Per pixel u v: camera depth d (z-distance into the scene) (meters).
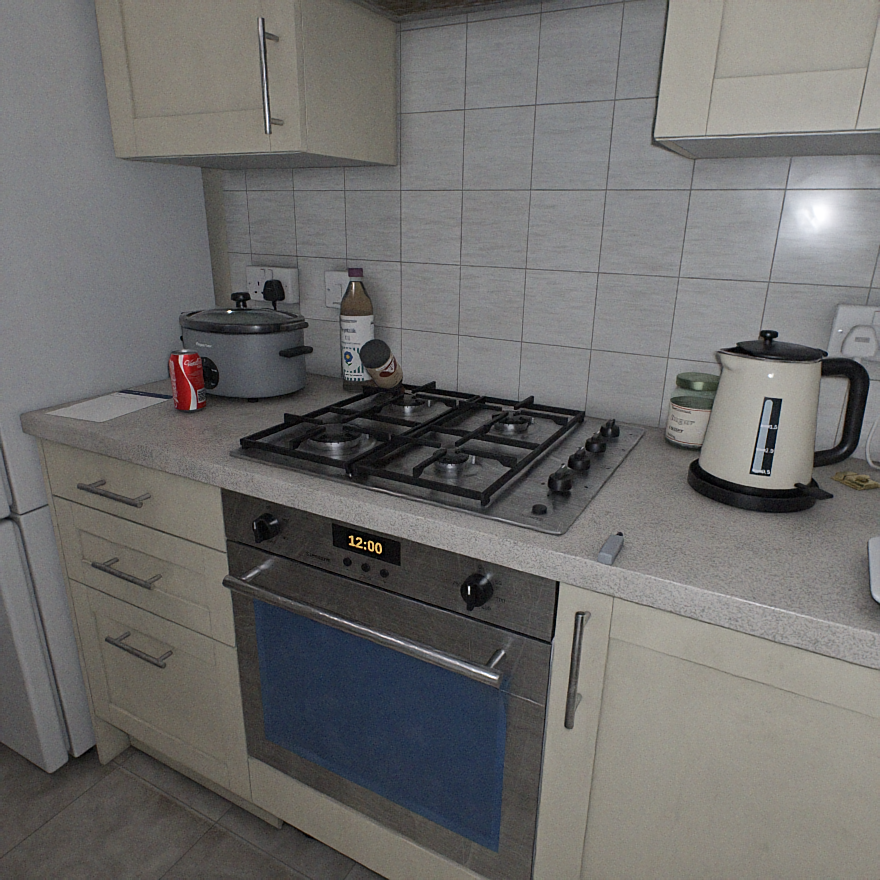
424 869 1.124
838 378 1.114
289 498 0.992
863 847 0.745
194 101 1.223
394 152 1.379
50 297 1.325
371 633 0.938
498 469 1.037
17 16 1.186
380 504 0.917
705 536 0.842
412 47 1.305
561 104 1.202
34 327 1.308
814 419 0.906
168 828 1.441
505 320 1.376
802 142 0.873
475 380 1.451
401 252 1.449
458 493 0.913
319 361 1.649
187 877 1.336
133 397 1.419
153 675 1.386
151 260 1.516
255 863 1.367
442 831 1.074
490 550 0.841
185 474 1.096
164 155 1.288
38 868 1.348
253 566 1.114
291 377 1.421
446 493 0.943
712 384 1.116
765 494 0.915
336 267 1.543
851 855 0.755
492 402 1.377
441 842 1.083
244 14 1.119
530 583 0.852
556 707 0.890
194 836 1.424
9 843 1.400
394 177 1.405
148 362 1.556
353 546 0.986
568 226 1.258
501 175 1.293
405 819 1.111
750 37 0.791
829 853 0.767
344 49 1.185
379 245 1.470
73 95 1.297
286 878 1.337
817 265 1.082
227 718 1.285
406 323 1.495
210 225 1.704
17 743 1.552
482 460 1.075
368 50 1.246
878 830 0.731
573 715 0.832
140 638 1.369
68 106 1.292
